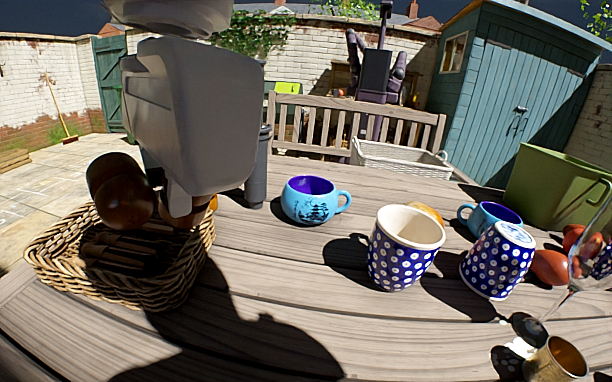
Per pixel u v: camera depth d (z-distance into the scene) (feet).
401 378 0.554
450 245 1.179
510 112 6.038
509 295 0.827
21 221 3.887
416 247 0.685
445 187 2.018
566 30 4.344
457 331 0.687
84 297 0.661
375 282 0.880
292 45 8.623
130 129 0.530
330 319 0.744
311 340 0.667
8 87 6.582
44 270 0.603
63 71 9.137
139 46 0.296
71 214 0.844
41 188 5.383
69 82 9.681
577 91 5.105
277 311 0.759
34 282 0.641
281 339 0.662
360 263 1.019
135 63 0.356
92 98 10.934
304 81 9.280
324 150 4.759
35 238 0.658
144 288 0.597
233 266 0.933
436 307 0.792
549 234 1.336
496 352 0.593
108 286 0.609
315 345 0.651
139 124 0.469
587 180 1.098
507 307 0.767
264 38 8.508
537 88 5.459
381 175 2.114
